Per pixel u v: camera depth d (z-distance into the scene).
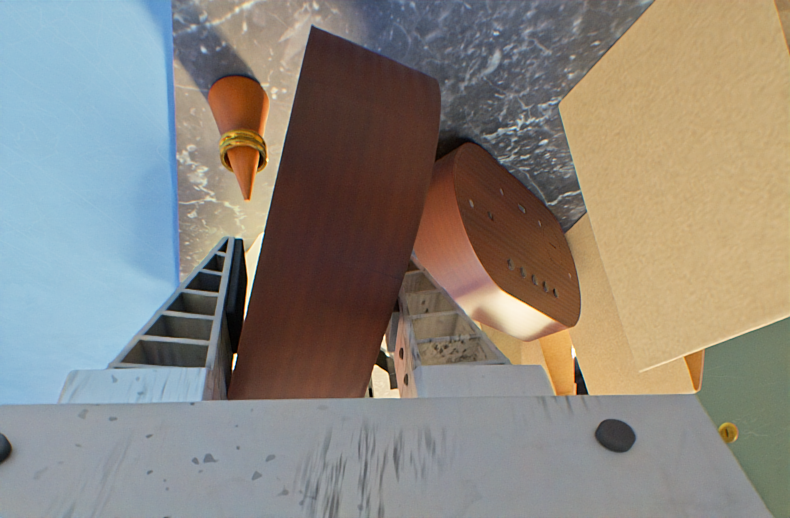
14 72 0.229
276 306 0.115
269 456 0.081
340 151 0.107
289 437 0.083
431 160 0.112
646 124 0.236
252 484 0.078
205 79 0.238
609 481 0.082
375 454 0.082
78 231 0.339
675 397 0.094
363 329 0.120
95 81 0.236
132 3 0.206
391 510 0.076
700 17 0.212
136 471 0.078
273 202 0.106
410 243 0.113
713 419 0.674
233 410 0.086
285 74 0.240
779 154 0.196
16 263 0.366
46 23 0.210
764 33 0.194
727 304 0.222
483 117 0.278
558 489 0.080
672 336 0.245
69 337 0.491
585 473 0.082
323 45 0.113
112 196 0.310
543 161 0.318
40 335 0.480
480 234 0.277
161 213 0.330
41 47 0.219
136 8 0.208
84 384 0.099
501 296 0.291
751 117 0.202
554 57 0.247
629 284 0.258
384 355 0.616
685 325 0.239
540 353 0.433
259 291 0.113
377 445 0.083
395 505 0.077
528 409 0.090
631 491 0.081
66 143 0.268
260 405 0.087
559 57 0.248
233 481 0.078
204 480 0.077
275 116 0.263
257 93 0.242
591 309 0.391
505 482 0.080
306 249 0.111
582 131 0.265
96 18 0.210
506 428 0.087
